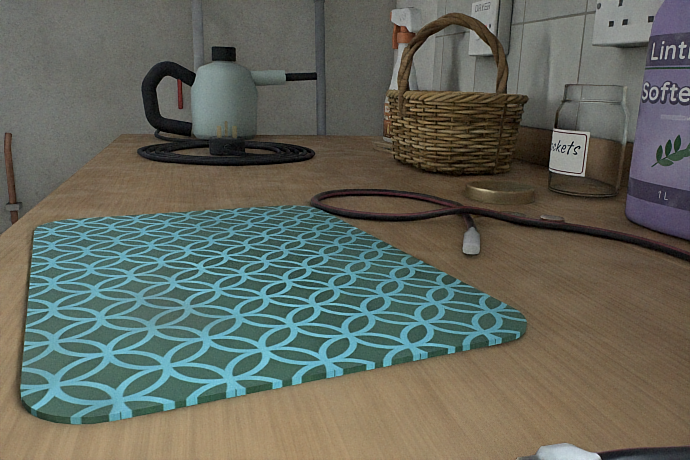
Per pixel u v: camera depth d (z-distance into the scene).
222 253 0.376
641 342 0.270
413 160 0.787
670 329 0.286
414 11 1.044
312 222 0.465
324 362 0.235
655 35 0.471
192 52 1.399
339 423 0.199
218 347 0.246
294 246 0.397
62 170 1.392
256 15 1.413
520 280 0.351
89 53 1.347
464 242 0.397
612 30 0.653
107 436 0.188
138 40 1.365
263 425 0.196
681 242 0.450
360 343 0.254
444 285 0.330
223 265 0.352
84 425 0.193
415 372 0.235
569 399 0.219
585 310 0.307
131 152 0.863
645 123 0.483
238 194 0.580
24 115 1.346
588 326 0.286
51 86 1.345
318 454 0.182
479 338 0.262
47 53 1.327
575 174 0.614
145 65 1.381
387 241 0.427
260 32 1.424
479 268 0.371
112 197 0.548
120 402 0.202
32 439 0.185
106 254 0.366
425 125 0.738
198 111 1.055
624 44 0.650
